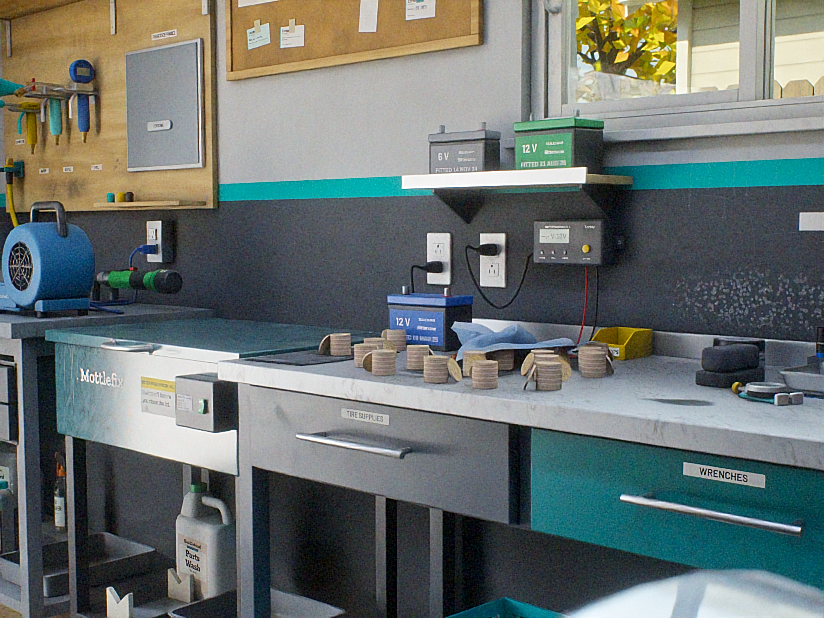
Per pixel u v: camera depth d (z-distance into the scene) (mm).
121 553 3155
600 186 2150
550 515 1589
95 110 3412
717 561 1414
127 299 3293
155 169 3193
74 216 3564
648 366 1964
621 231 2183
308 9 2742
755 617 164
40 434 2766
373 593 2720
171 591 2767
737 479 1388
